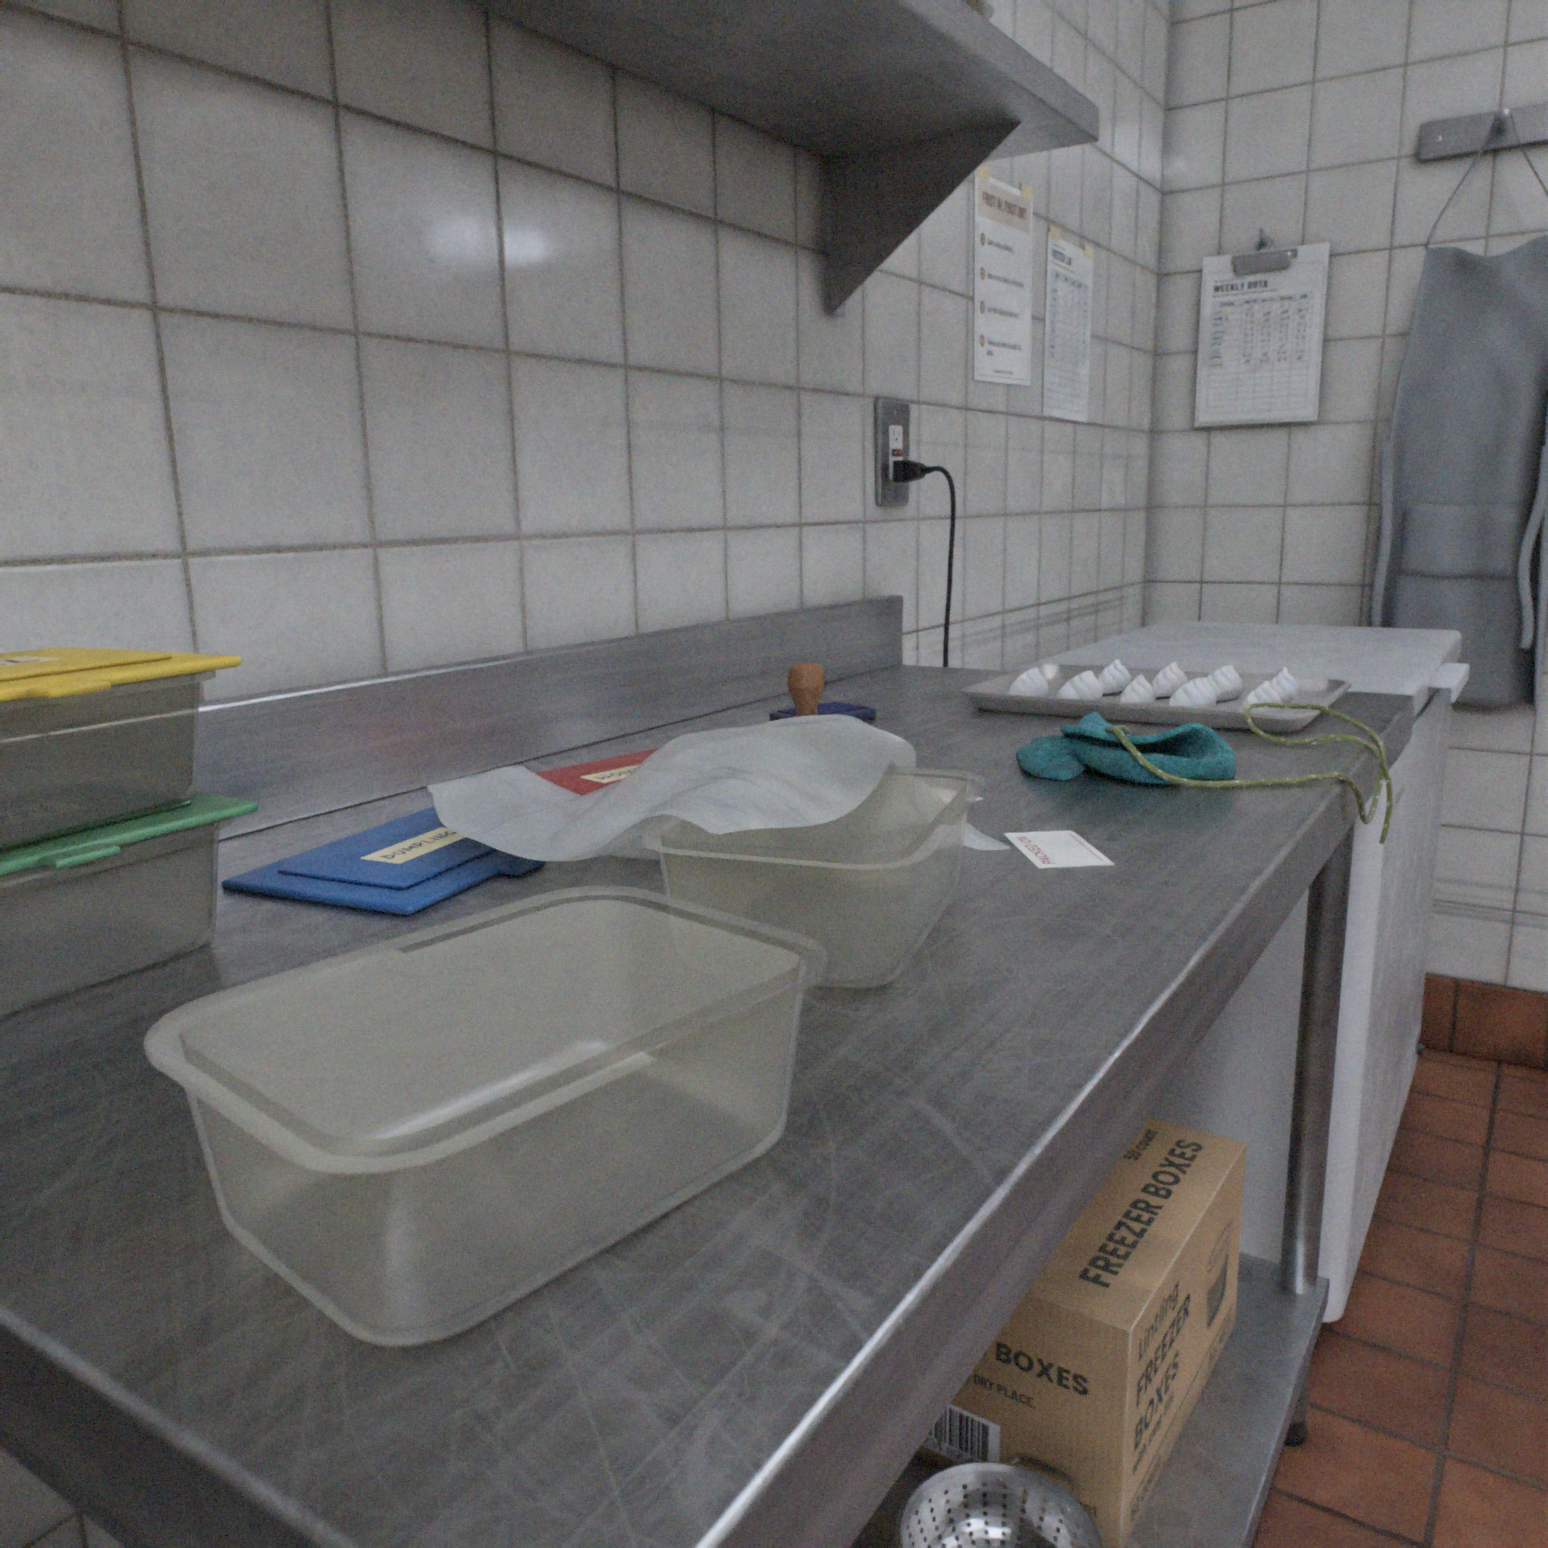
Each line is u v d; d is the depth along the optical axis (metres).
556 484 1.071
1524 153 2.033
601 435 1.113
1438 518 2.211
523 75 0.993
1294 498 2.386
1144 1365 1.045
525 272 1.016
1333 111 2.229
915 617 1.682
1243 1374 1.259
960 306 1.704
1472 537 2.204
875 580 1.576
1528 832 2.274
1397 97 2.172
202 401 0.791
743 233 1.264
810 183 1.359
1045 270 1.947
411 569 0.947
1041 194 1.904
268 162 0.813
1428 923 2.171
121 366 0.746
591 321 1.087
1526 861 2.285
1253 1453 1.155
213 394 0.797
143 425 0.761
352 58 0.859
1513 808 2.280
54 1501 0.781
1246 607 2.473
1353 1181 1.539
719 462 1.268
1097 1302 1.036
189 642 0.800
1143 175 2.300
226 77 0.783
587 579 1.116
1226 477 2.447
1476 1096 2.236
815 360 1.404
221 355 0.799
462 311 0.964
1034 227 1.894
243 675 0.835
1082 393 2.135
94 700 0.752
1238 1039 1.561
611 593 1.146
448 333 0.954
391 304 0.907
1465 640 2.237
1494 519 2.163
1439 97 2.138
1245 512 2.440
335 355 0.871
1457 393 2.169
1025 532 1.985
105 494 0.745
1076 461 2.150
